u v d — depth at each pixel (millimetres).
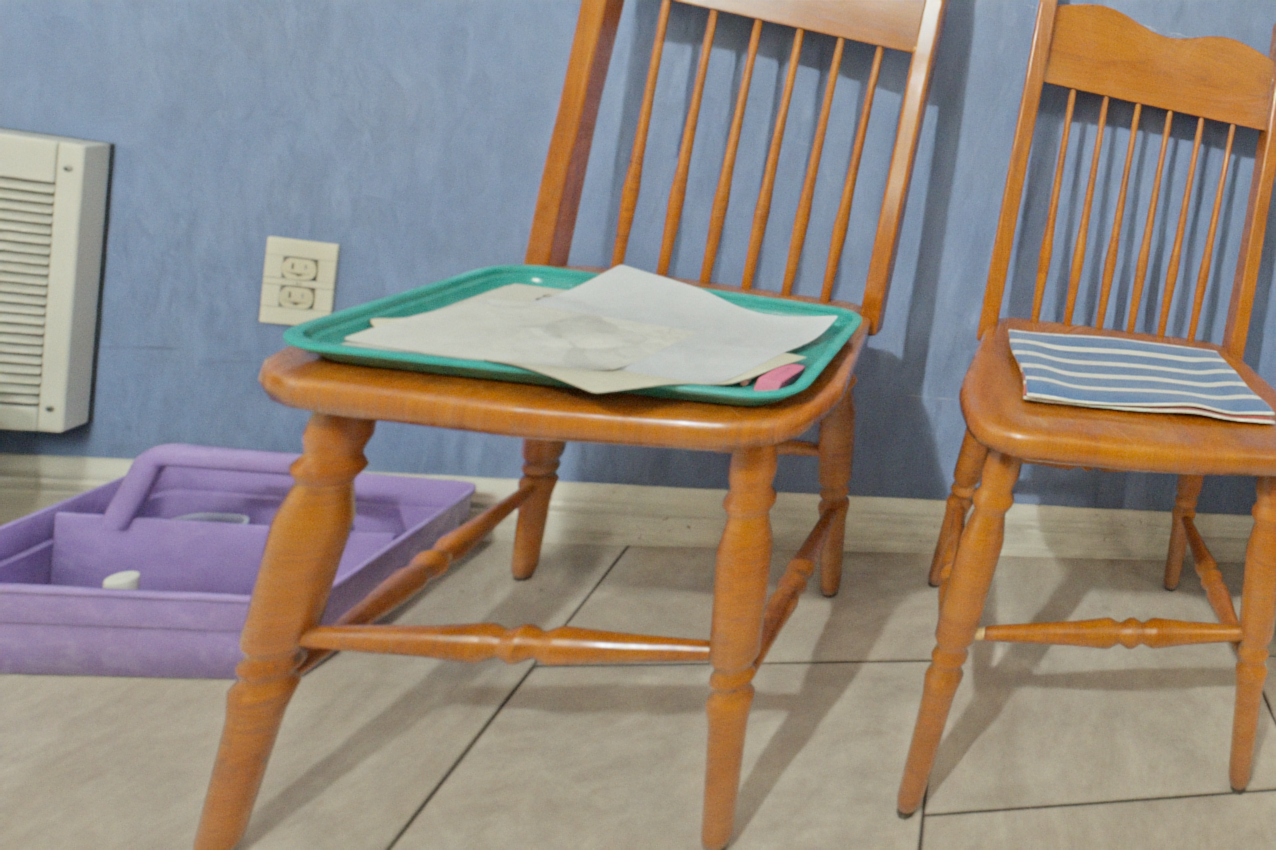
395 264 1007
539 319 772
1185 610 1256
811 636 1030
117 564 852
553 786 766
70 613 752
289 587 632
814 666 982
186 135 929
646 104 973
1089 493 1336
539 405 627
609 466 1116
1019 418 801
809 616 1065
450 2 982
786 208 1130
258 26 933
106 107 905
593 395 664
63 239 887
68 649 763
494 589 994
